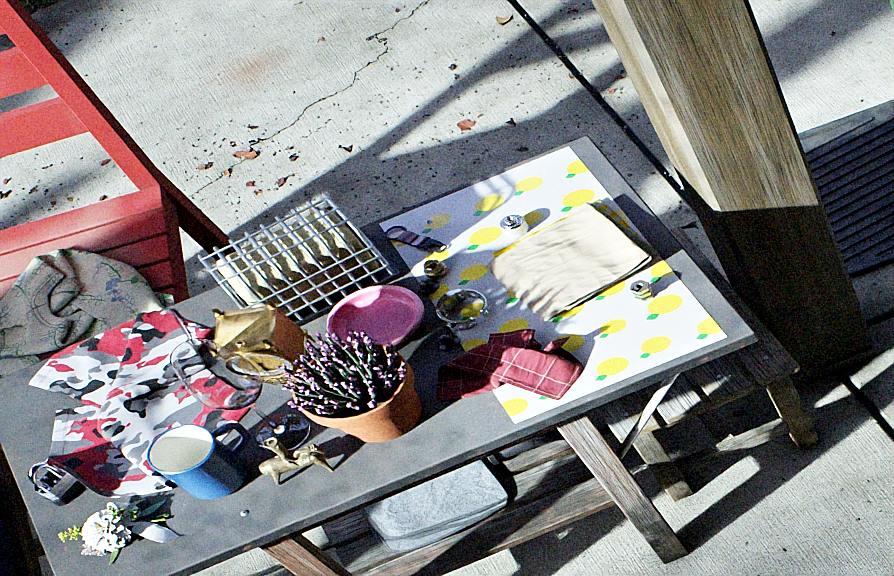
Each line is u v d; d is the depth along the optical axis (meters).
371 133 3.239
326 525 2.555
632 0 1.862
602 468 2.283
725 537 2.606
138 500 2.137
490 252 2.239
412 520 2.512
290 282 2.163
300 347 2.098
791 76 3.090
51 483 2.137
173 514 2.120
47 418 2.250
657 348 2.099
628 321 2.130
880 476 2.606
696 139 2.111
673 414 2.394
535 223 2.250
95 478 2.174
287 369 2.040
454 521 2.500
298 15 3.477
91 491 2.167
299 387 2.008
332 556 2.736
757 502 2.627
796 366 2.396
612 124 3.118
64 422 2.237
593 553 2.639
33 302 2.534
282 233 2.194
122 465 2.176
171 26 3.548
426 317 2.204
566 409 2.080
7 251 2.647
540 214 2.257
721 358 2.428
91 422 2.226
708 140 2.121
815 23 3.152
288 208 3.177
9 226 3.318
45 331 2.505
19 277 2.588
